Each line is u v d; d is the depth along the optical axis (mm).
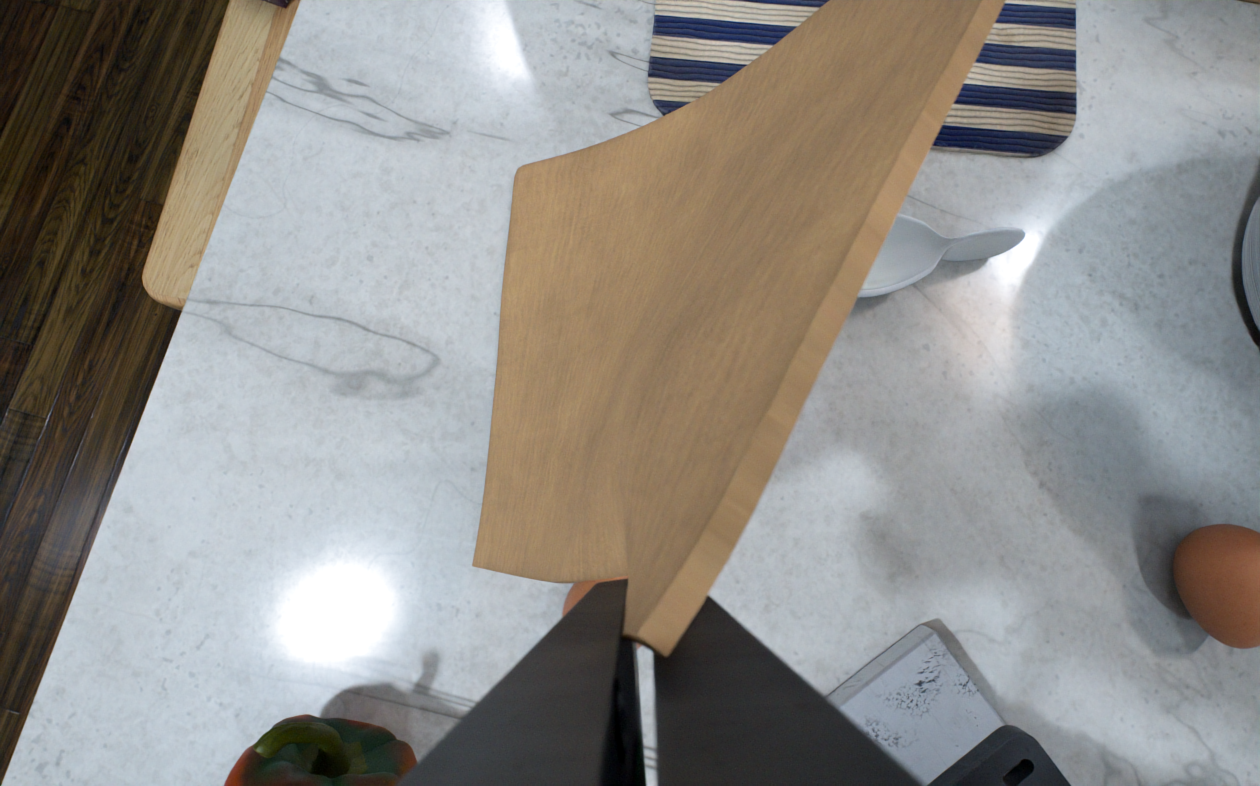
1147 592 322
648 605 75
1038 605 322
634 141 311
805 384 79
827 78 179
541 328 316
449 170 361
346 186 360
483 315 348
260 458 336
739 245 144
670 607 70
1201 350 342
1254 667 316
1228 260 350
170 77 1382
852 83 153
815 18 228
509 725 60
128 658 321
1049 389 339
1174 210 355
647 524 103
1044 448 334
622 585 122
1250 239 316
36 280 1311
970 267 350
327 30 376
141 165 1349
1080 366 341
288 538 329
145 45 1394
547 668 76
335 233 356
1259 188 356
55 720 316
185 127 1363
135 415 1265
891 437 336
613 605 105
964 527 328
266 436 338
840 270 84
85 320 1296
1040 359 342
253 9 681
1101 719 313
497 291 350
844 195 102
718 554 72
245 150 364
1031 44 368
